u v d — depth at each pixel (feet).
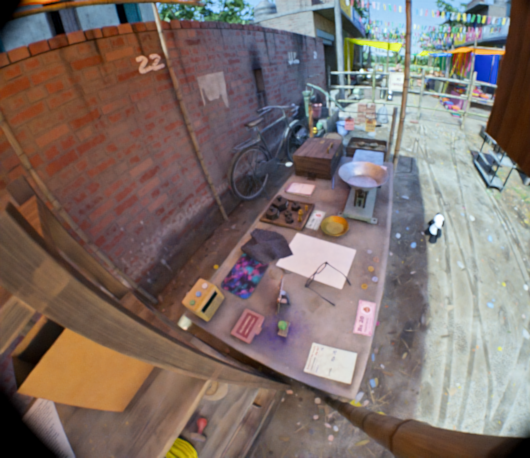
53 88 2.200
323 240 3.063
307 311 2.241
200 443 1.147
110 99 3.347
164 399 0.727
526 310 3.169
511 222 5.491
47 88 2.098
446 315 3.923
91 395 0.509
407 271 5.152
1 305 0.167
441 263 5.076
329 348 1.862
